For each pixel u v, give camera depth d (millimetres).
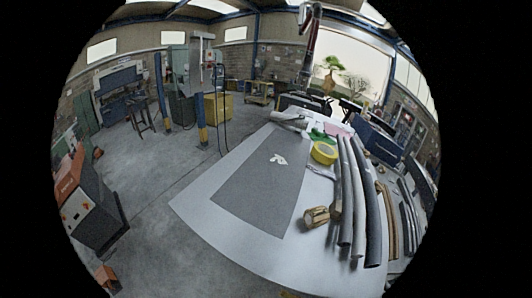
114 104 2463
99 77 1375
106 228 479
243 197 299
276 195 308
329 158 400
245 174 362
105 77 1633
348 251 167
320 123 791
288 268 165
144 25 1914
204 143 1816
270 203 289
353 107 1271
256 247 204
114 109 2550
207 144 1886
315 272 148
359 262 132
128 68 2293
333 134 647
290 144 511
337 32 2162
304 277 144
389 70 1591
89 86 1391
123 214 782
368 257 108
